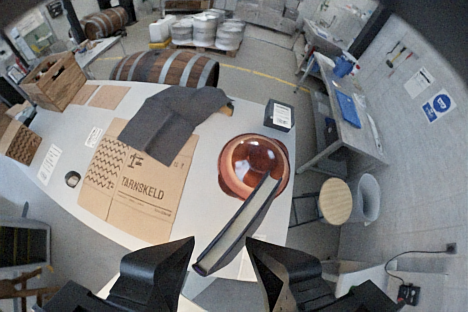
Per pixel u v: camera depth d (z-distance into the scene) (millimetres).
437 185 426
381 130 1094
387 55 892
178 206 487
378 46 995
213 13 1761
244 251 459
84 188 423
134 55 941
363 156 1338
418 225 501
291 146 651
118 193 453
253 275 426
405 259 492
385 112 1039
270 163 472
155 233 430
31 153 367
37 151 404
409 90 697
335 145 972
